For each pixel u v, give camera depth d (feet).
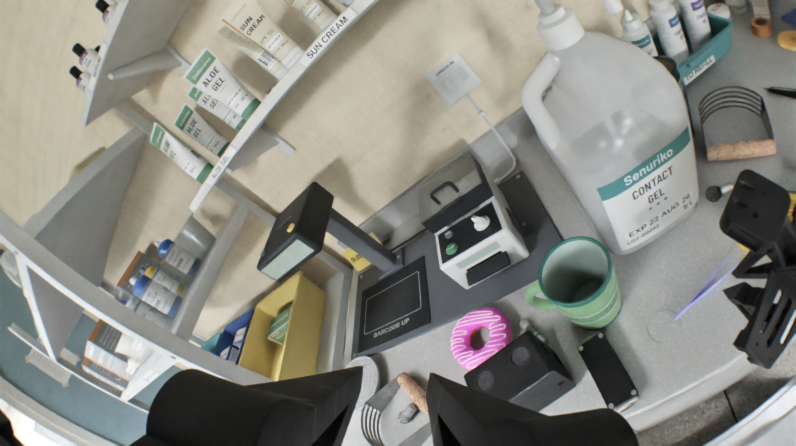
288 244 1.606
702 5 1.067
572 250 1.164
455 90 2.056
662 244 1.109
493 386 1.029
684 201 0.980
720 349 0.703
